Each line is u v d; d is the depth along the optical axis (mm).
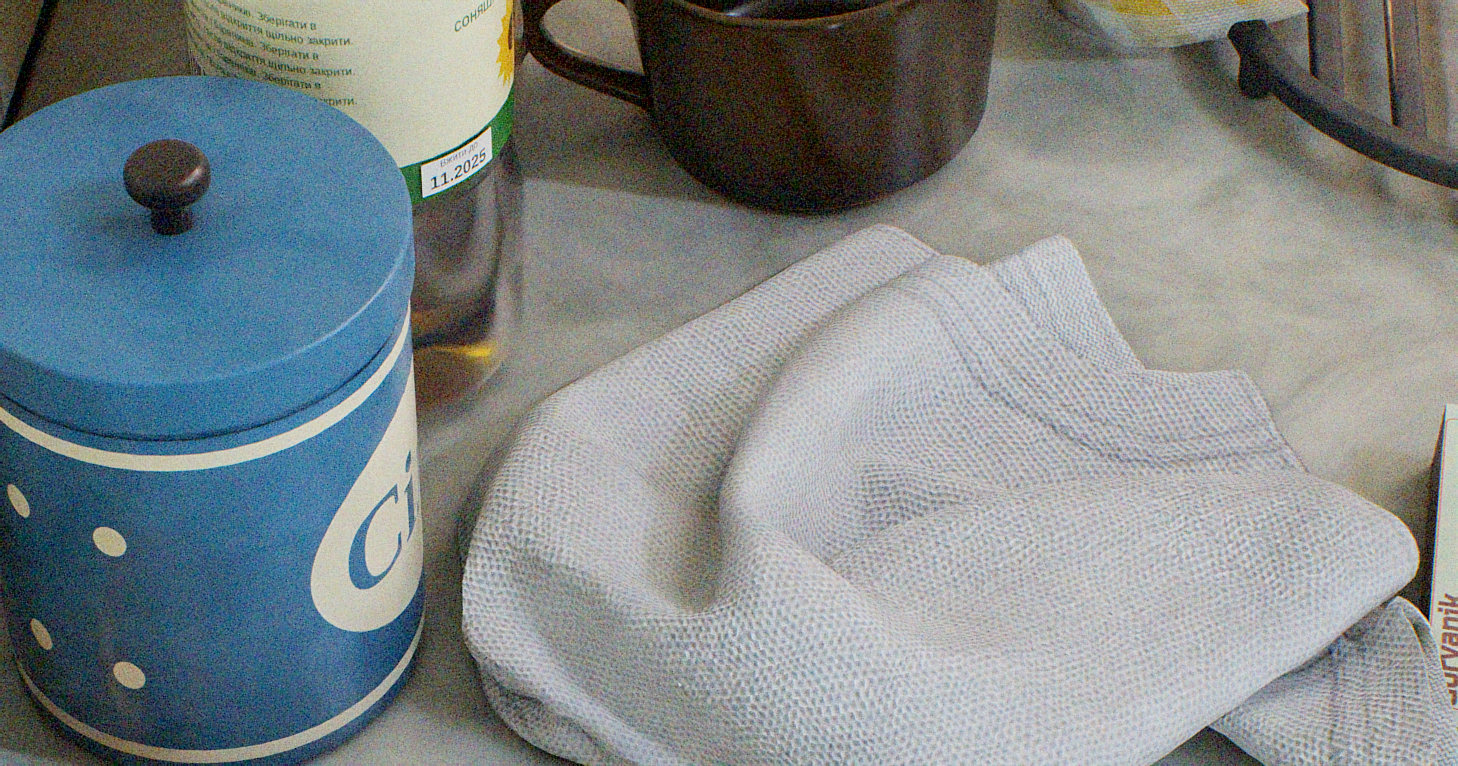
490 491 808
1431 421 857
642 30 895
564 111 946
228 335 705
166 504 723
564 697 780
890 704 754
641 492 810
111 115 753
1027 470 842
